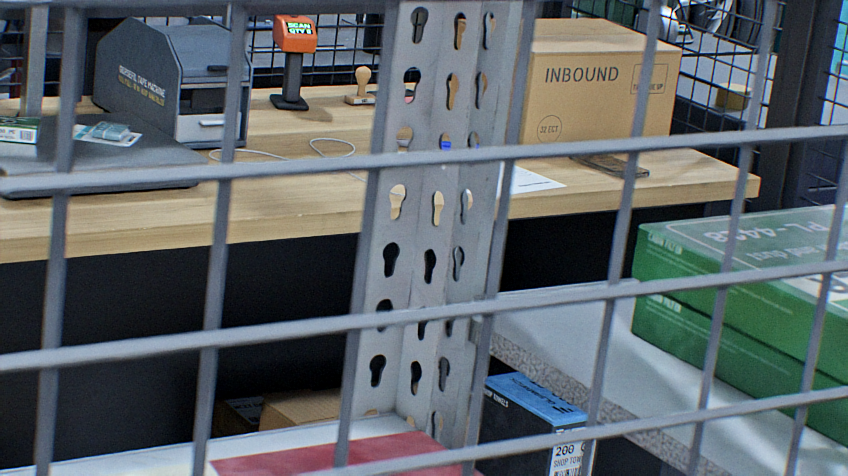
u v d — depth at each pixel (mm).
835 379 1147
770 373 1187
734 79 4546
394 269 1282
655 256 1259
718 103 4301
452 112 1240
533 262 4299
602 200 3633
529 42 607
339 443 617
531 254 4303
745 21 8326
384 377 1305
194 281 4061
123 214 3172
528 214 3546
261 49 4501
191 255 4037
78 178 532
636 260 1274
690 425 1150
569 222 4187
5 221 3072
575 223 4171
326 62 4450
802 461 1118
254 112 3877
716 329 692
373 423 1296
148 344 561
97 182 535
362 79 4011
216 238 569
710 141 655
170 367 4094
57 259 542
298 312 4229
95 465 1189
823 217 1335
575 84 3815
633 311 1282
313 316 4254
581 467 679
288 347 4243
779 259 1232
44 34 3434
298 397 3962
